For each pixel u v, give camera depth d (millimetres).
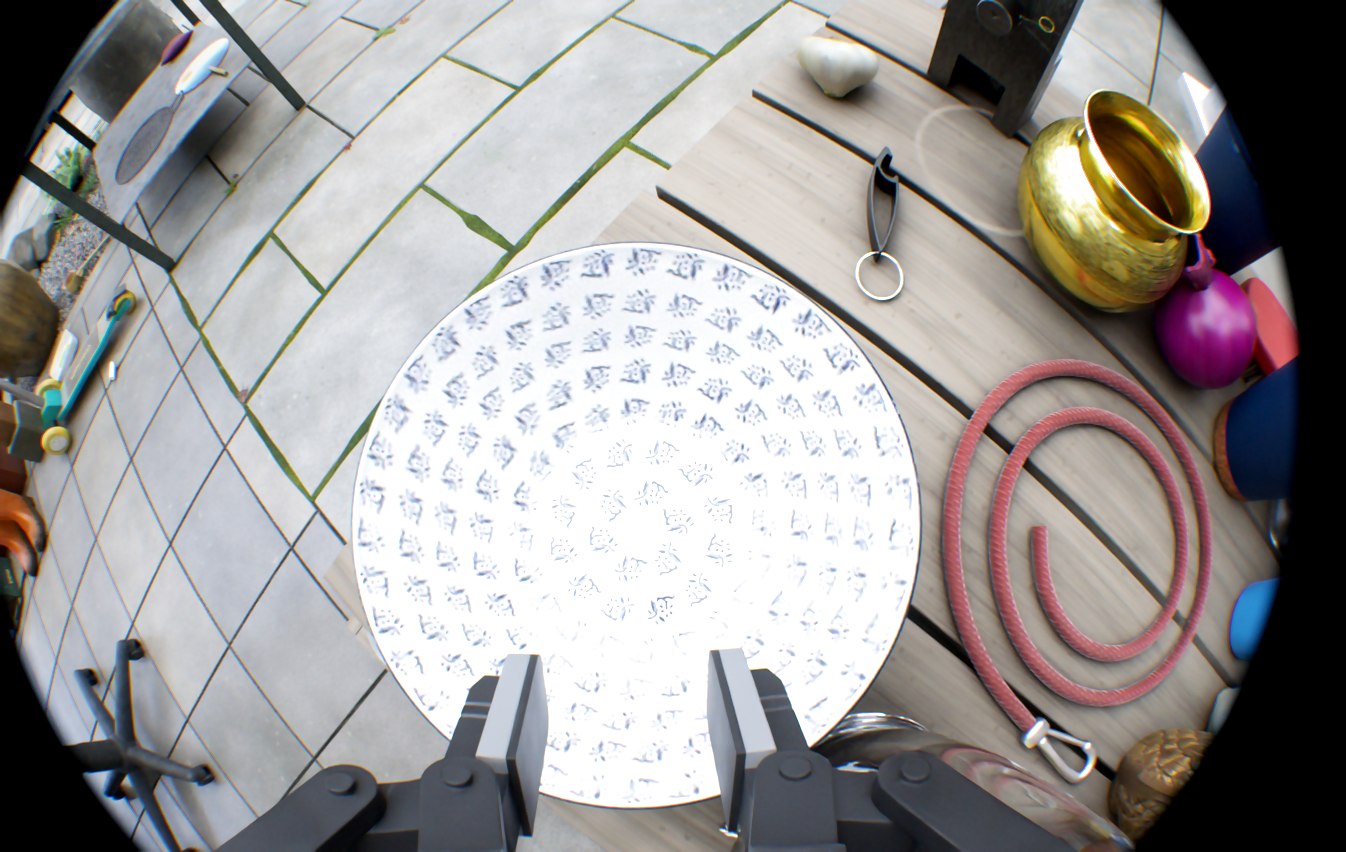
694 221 310
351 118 1234
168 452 1092
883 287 286
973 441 253
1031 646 224
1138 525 233
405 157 1162
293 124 1279
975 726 226
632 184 1055
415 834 69
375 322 1067
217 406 1091
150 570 1030
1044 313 269
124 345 1214
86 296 1330
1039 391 261
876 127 310
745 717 94
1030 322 269
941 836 57
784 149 313
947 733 228
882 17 333
